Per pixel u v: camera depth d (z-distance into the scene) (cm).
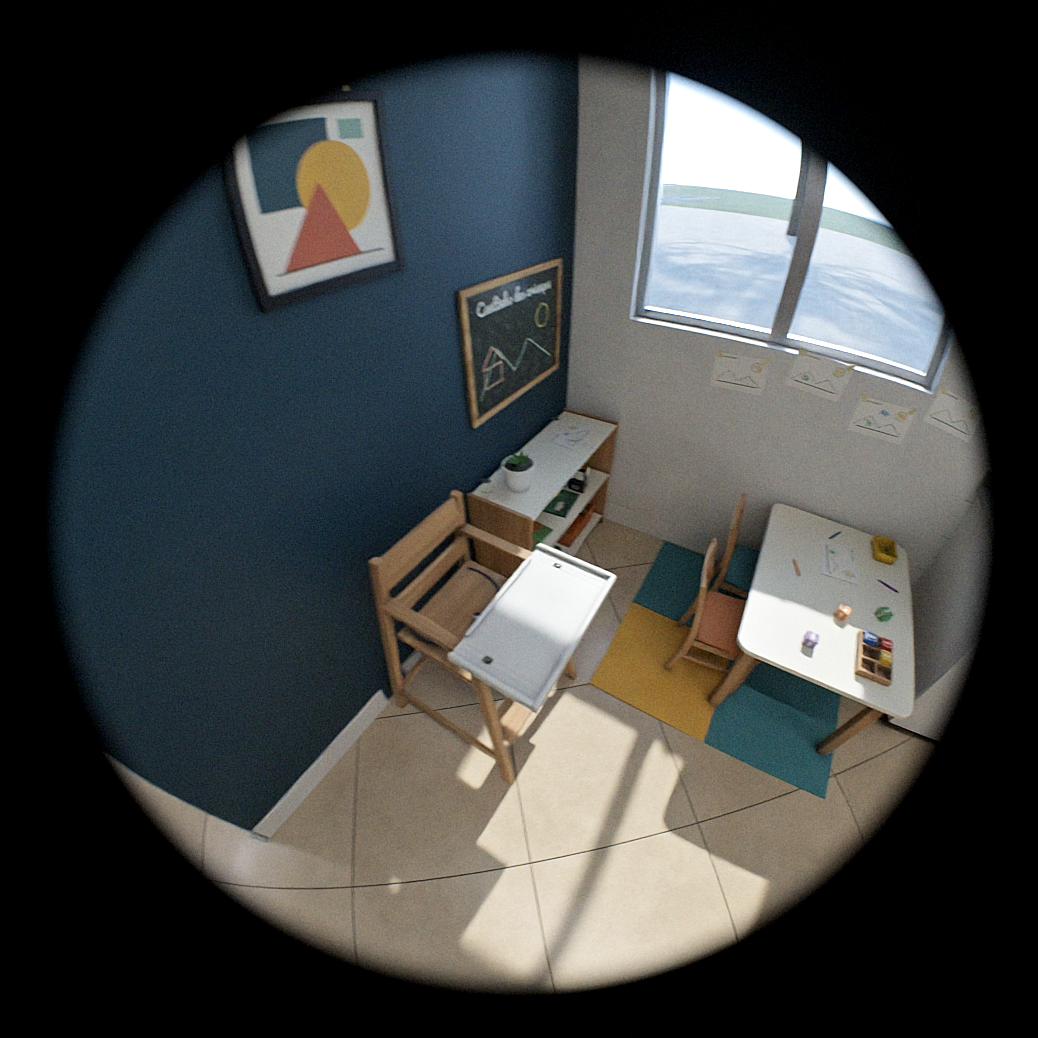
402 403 118.5
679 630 190.5
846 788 134.2
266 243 70.3
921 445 136.5
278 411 87.3
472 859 126.8
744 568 179.1
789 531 166.6
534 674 98.9
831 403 148.4
